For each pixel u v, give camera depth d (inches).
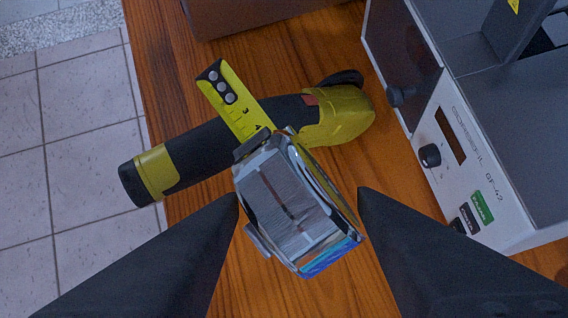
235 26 20.78
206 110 20.37
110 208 52.29
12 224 52.13
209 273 5.22
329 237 6.91
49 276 49.50
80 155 55.24
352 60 21.03
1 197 53.56
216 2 19.15
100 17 63.80
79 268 49.69
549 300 3.41
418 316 4.02
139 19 22.68
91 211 52.27
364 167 18.88
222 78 9.10
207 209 6.81
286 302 16.90
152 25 22.48
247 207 7.15
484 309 3.35
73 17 64.07
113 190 53.17
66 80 59.79
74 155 55.28
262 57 21.36
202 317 4.75
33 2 65.61
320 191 6.87
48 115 57.77
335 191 8.19
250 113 9.10
